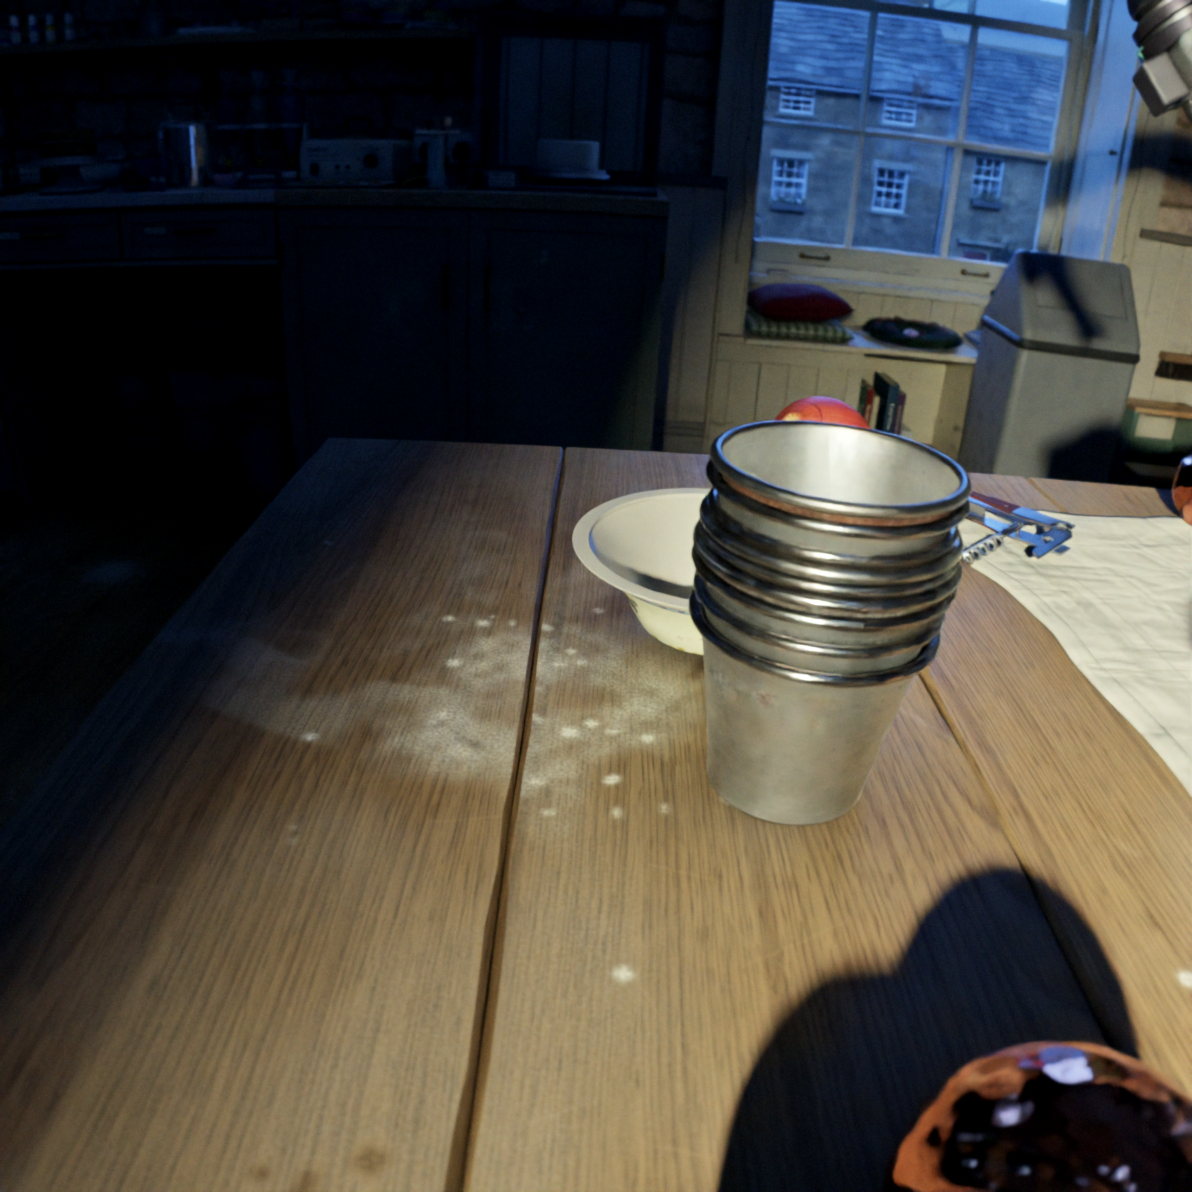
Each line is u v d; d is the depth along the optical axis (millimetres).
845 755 302
